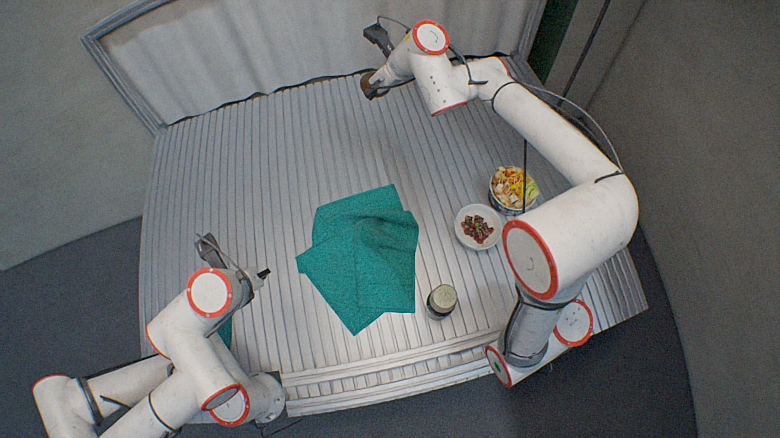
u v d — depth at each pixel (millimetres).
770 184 794
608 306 968
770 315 825
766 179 814
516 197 1031
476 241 1022
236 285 522
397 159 1195
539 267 399
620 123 1801
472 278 1035
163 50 972
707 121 1109
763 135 778
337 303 996
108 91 1049
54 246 1821
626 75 1600
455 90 626
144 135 1365
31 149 1035
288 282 1027
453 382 913
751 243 956
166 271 1042
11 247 1558
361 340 956
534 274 418
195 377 429
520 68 1396
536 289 427
